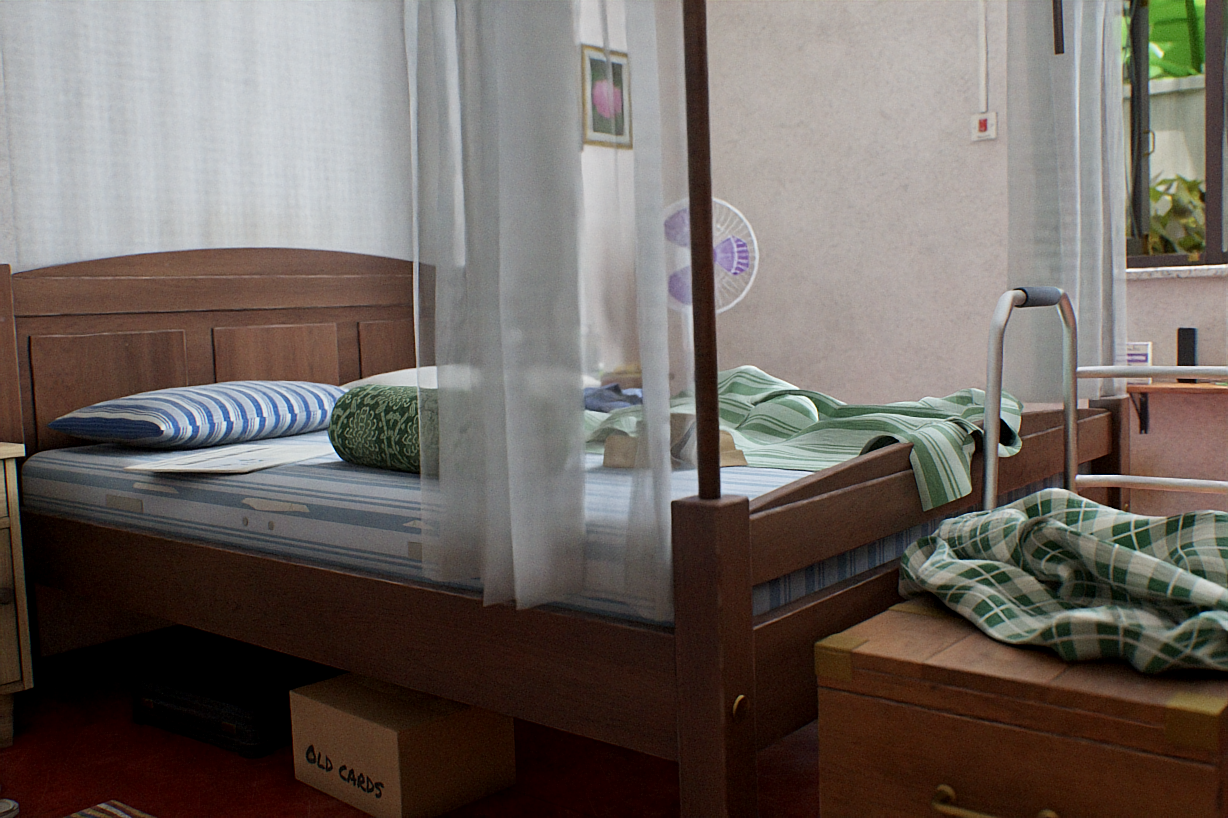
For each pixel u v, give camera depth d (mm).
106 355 2826
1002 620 1335
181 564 2154
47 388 2719
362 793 2003
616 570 1518
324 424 2794
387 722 1957
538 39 1484
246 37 3109
